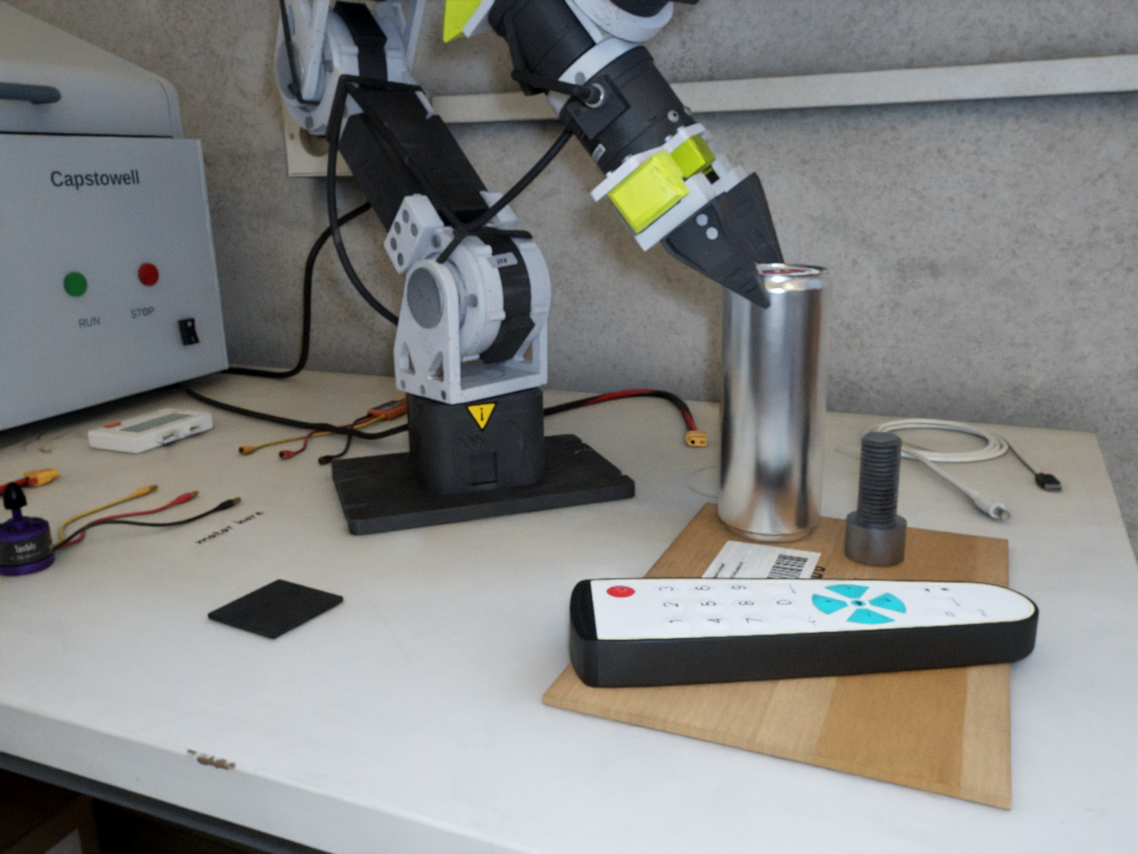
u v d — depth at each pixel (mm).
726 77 796
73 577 511
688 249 468
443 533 559
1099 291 727
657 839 303
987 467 656
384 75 642
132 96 859
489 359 589
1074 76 686
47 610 473
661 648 375
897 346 795
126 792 425
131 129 860
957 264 761
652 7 458
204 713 380
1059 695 380
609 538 546
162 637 442
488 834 307
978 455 674
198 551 541
